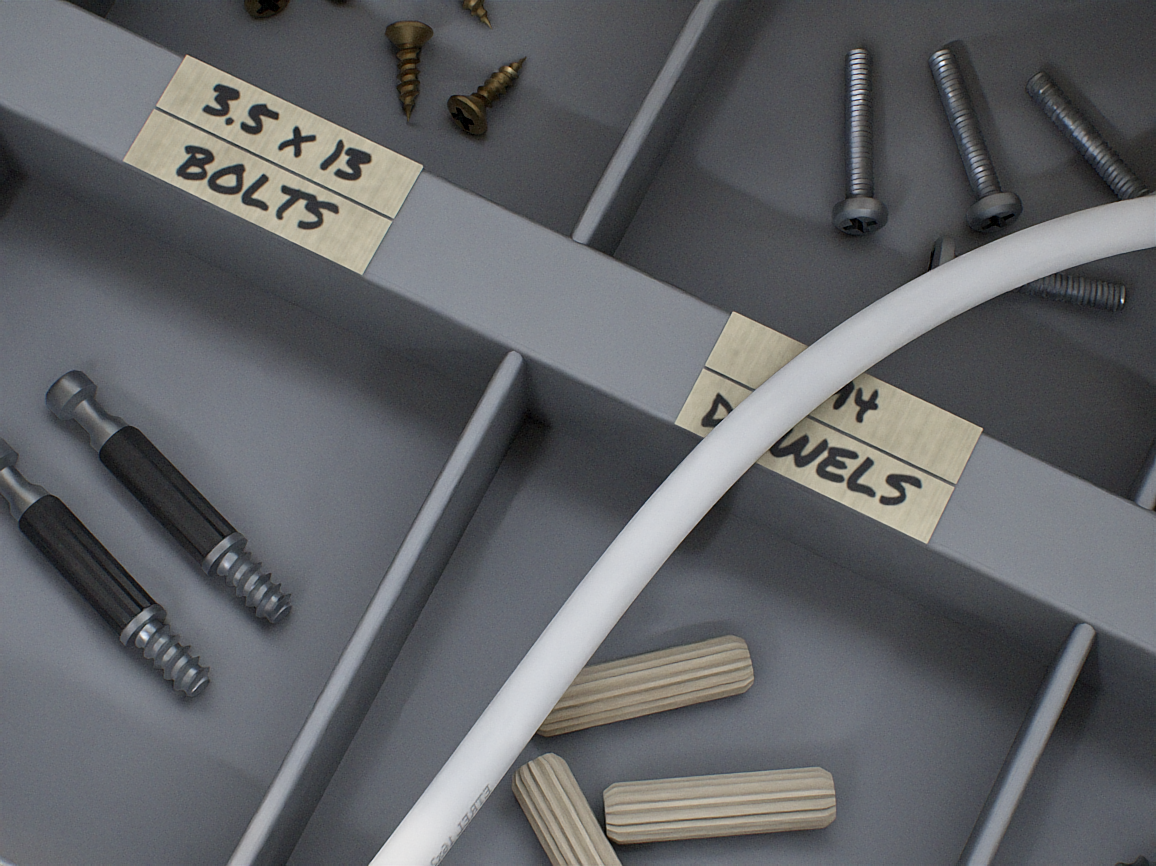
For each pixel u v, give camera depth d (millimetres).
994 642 413
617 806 397
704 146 436
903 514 393
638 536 387
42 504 411
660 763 407
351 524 417
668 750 408
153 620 408
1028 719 395
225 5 442
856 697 410
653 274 430
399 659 411
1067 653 389
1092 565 392
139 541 416
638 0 444
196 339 425
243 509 417
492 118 437
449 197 407
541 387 408
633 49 441
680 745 408
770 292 429
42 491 413
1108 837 405
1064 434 423
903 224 433
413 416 422
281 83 438
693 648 406
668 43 441
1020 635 406
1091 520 394
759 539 417
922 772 407
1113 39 443
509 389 400
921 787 406
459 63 440
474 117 431
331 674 387
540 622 413
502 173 434
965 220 433
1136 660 393
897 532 394
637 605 414
